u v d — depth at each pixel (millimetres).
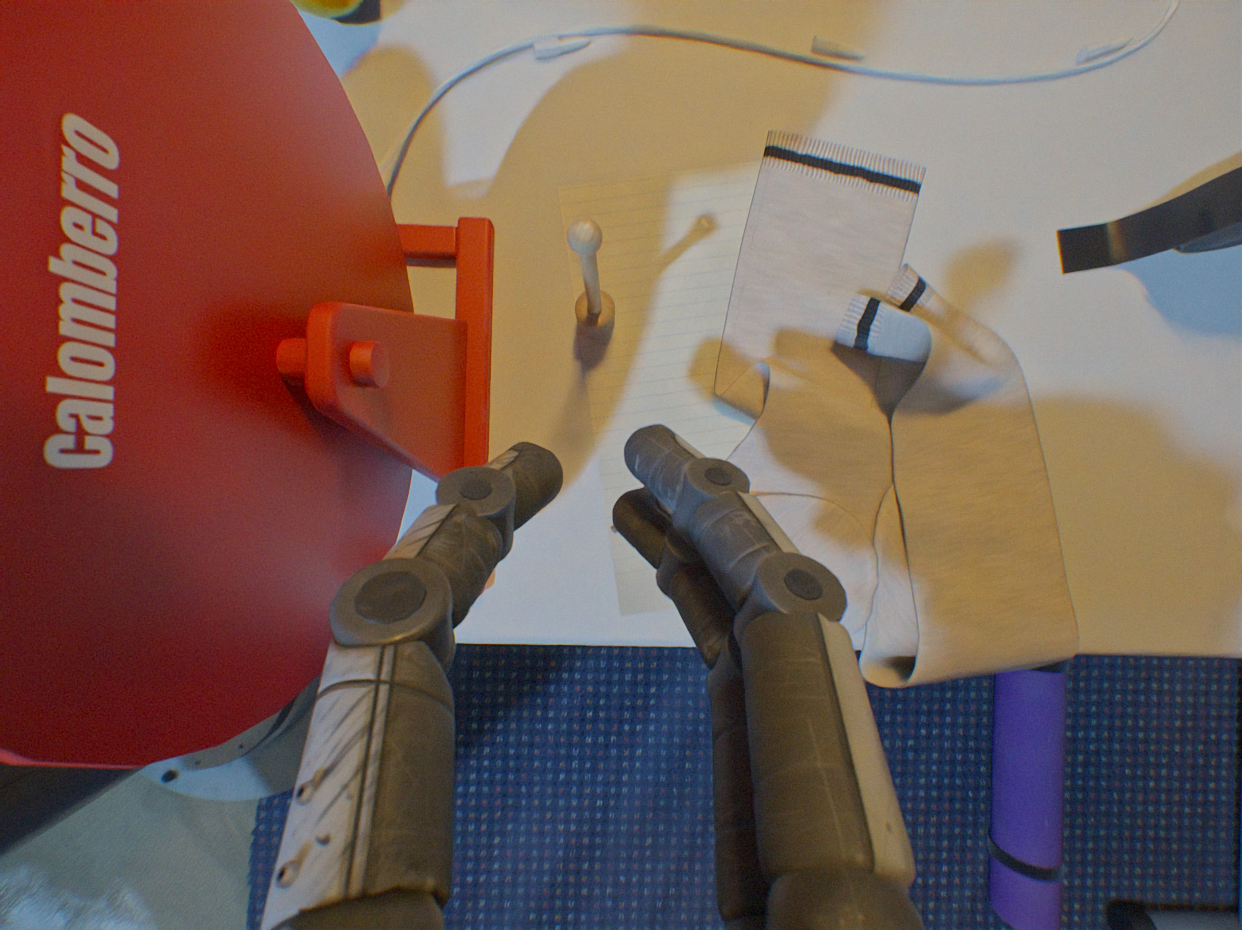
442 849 71
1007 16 288
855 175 283
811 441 273
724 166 283
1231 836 1062
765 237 281
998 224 288
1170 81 291
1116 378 291
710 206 283
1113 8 290
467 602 106
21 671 86
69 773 585
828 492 281
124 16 101
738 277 281
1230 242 279
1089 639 291
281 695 155
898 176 284
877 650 286
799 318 280
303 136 158
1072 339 290
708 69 283
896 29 286
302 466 162
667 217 282
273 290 146
